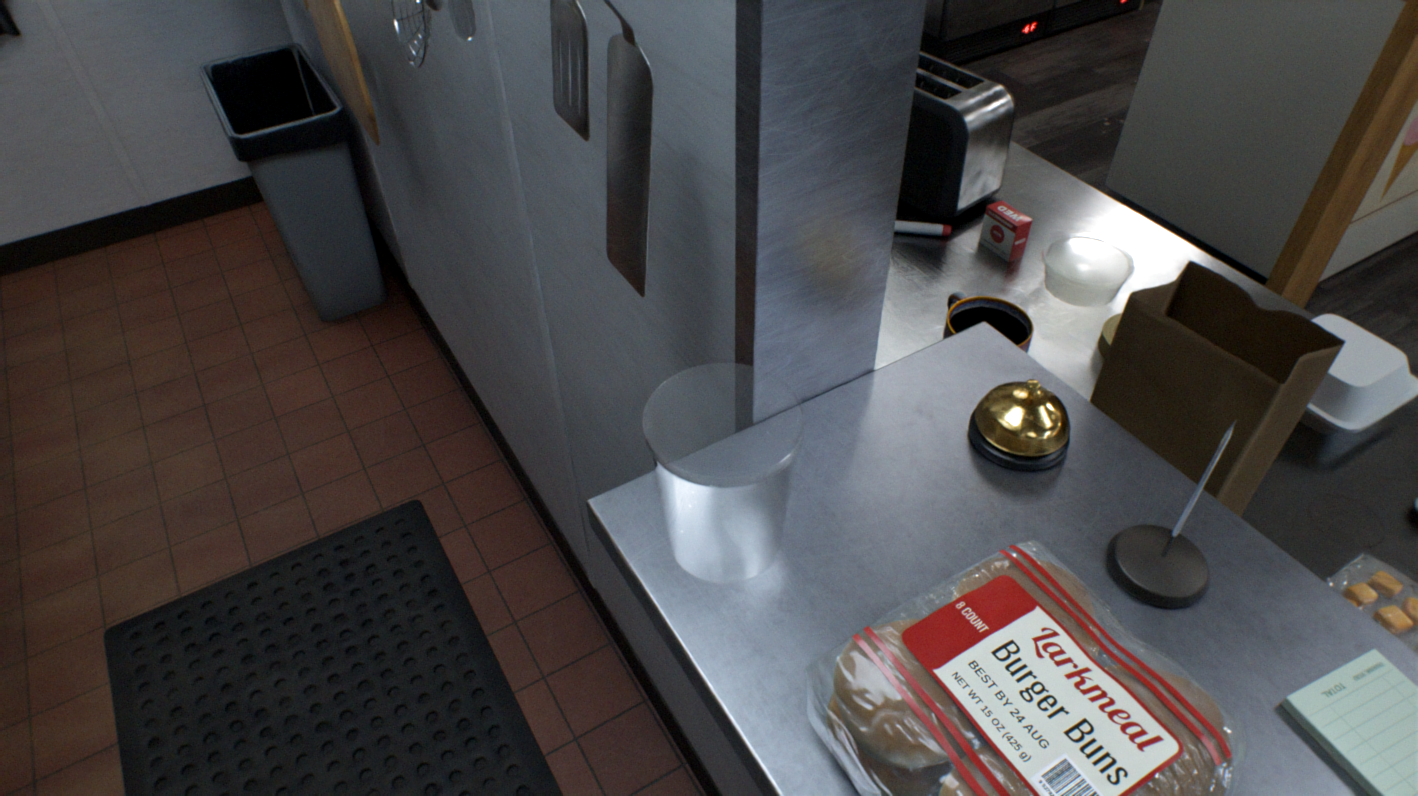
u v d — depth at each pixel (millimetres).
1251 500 1016
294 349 2629
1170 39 2625
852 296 803
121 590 2051
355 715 1813
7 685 1889
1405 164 2435
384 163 2246
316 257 2562
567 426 1568
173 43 2782
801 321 788
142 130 2879
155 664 1904
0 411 2474
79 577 2078
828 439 823
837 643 676
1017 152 1563
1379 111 2020
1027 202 1453
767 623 690
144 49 2753
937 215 1398
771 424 838
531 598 2010
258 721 1808
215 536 2153
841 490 781
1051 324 1239
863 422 837
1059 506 763
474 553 2101
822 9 604
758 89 619
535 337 1525
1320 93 2330
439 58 1383
